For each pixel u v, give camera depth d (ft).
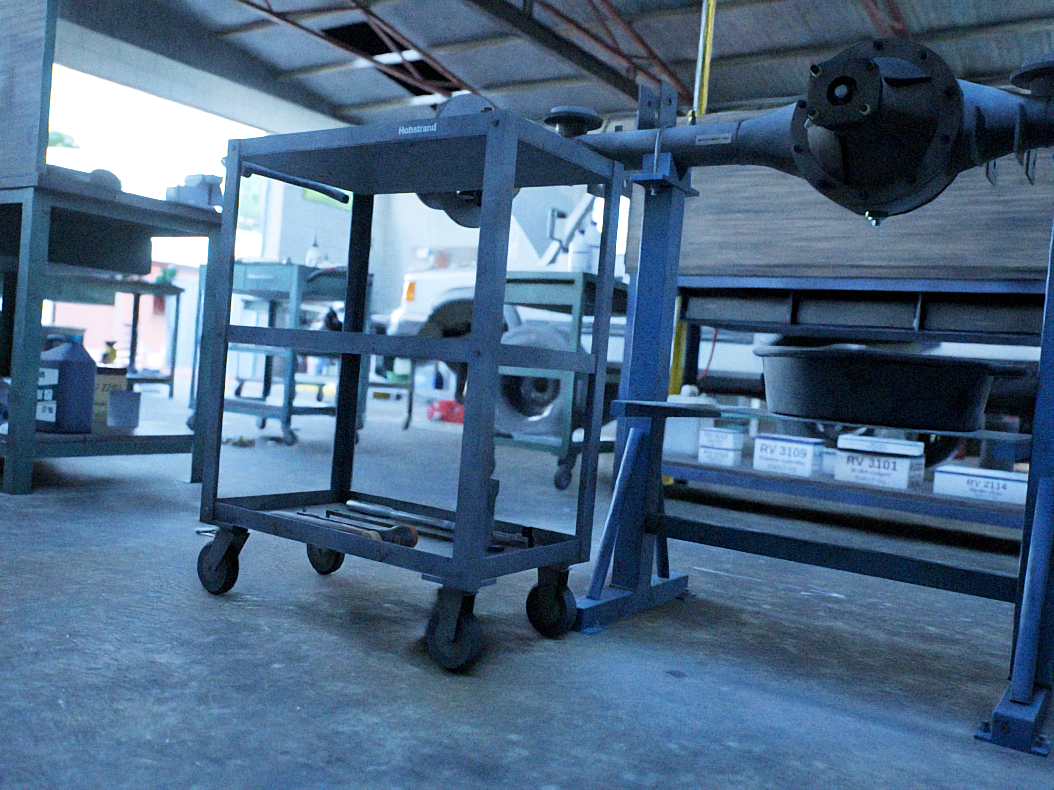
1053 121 4.702
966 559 9.227
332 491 6.418
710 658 5.182
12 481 8.368
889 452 10.567
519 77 33.111
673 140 5.882
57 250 9.724
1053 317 4.701
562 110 6.317
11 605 5.082
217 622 5.083
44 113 8.223
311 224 38.211
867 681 5.006
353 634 5.072
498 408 18.837
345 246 39.868
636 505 5.996
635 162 6.084
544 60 31.568
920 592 7.450
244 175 5.635
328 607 5.564
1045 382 4.714
